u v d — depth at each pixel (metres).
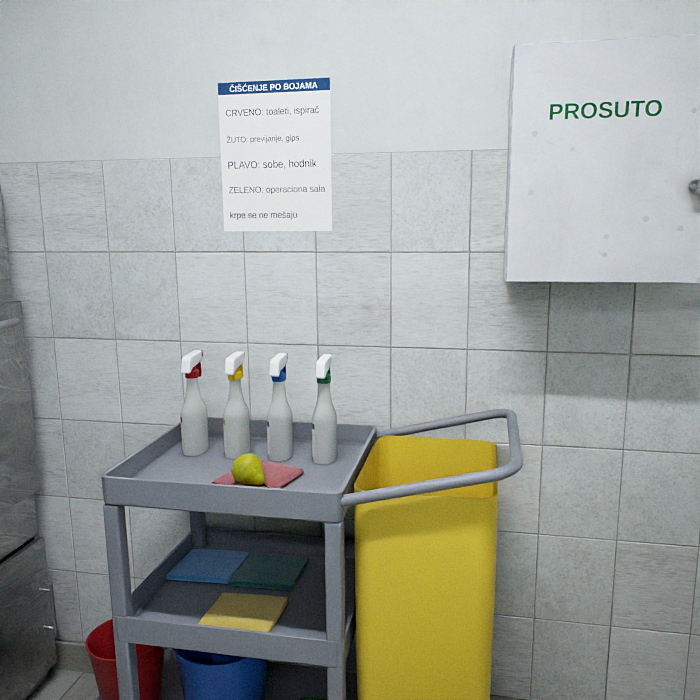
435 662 1.448
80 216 1.919
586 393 1.740
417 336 1.797
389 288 1.787
